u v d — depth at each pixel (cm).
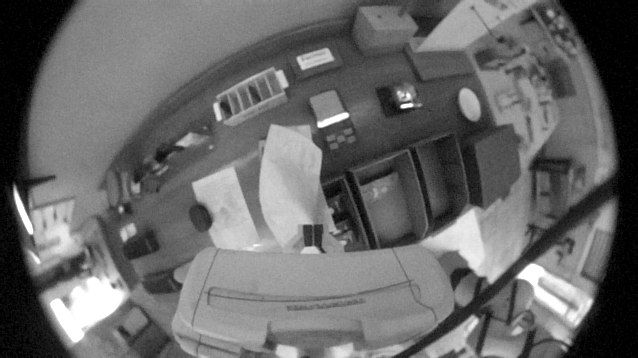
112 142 23.2
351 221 32.8
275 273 10.7
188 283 8.7
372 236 30.6
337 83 31.9
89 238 46.8
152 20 8.6
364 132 33.0
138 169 26.1
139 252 33.8
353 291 9.5
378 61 31.1
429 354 147.6
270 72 28.5
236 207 34.7
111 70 9.5
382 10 20.8
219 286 9.2
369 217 27.1
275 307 8.6
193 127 32.8
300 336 6.9
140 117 25.4
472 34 18.8
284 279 10.3
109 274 48.4
